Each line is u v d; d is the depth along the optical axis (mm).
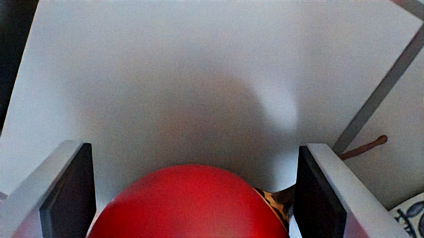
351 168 118
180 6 103
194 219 87
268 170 121
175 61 110
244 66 108
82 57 112
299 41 103
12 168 133
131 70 112
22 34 189
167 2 103
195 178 97
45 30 110
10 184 136
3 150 130
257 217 92
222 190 94
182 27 105
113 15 106
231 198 93
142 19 106
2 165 133
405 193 119
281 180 122
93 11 106
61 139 125
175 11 104
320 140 115
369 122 111
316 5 99
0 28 163
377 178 118
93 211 106
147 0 103
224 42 106
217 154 121
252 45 105
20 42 191
